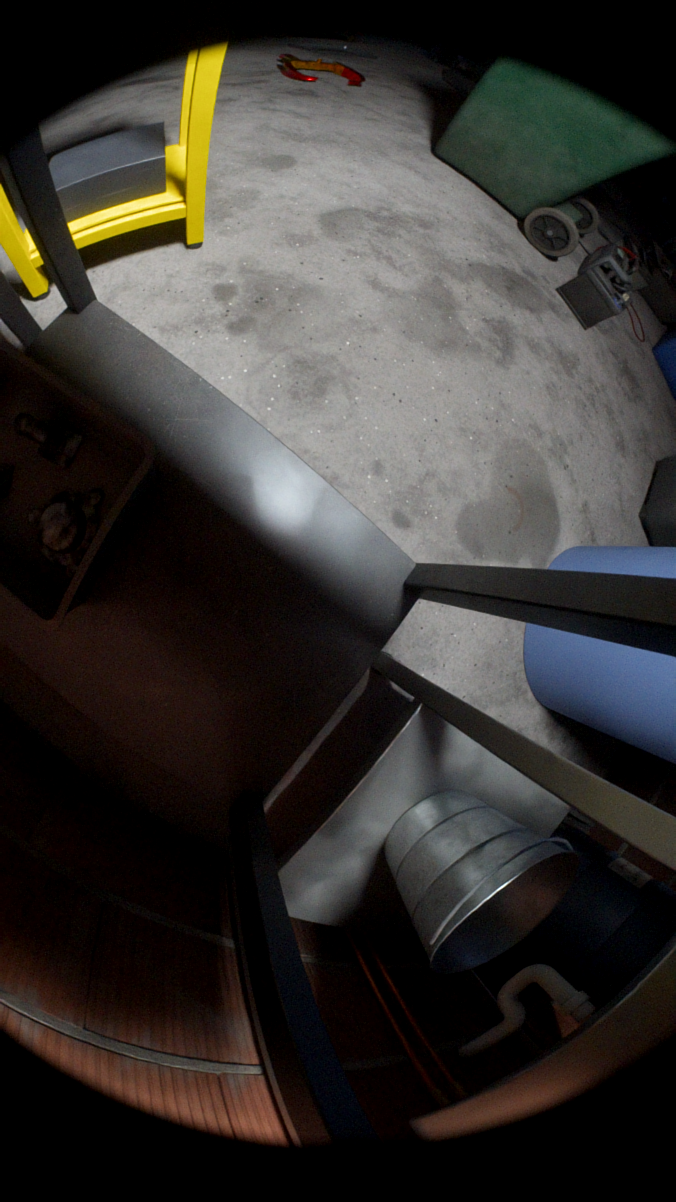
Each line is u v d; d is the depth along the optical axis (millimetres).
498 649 779
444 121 613
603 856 617
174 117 333
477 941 363
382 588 466
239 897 270
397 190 604
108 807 493
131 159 214
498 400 732
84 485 340
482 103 287
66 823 381
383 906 523
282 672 435
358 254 600
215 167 451
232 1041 182
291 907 465
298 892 466
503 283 724
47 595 312
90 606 359
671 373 993
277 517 419
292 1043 103
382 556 462
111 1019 126
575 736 924
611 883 517
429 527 699
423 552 699
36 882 241
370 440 648
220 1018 216
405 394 661
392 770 491
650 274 781
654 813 165
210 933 377
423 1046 246
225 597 408
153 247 464
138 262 462
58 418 317
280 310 570
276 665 433
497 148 461
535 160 435
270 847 351
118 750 550
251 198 504
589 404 843
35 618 269
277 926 229
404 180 606
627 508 924
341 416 627
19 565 308
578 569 713
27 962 123
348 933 527
